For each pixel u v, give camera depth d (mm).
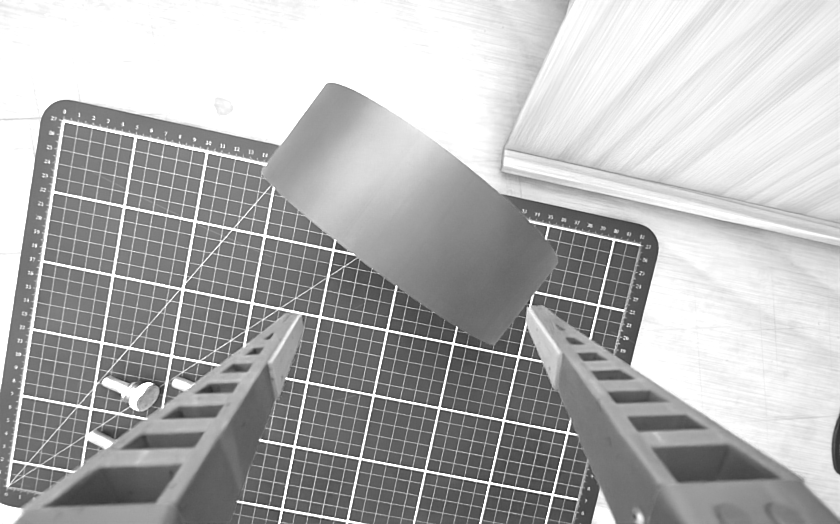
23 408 294
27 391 293
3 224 288
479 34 289
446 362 301
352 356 299
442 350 300
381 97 290
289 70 286
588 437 85
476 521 310
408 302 297
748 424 315
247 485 303
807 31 183
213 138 285
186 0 281
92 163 284
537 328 115
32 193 284
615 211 300
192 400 83
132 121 283
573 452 309
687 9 183
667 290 305
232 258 291
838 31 181
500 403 304
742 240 304
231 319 294
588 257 298
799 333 311
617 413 76
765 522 55
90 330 292
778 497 58
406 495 307
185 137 284
